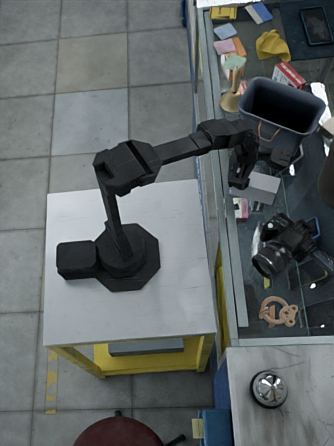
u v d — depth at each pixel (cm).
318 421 99.1
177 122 250.5
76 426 193.3
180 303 120.8
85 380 200.5
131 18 286.3
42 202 239.3
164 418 190.8
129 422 130.8
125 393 196.5
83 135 253.8
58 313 123.3
